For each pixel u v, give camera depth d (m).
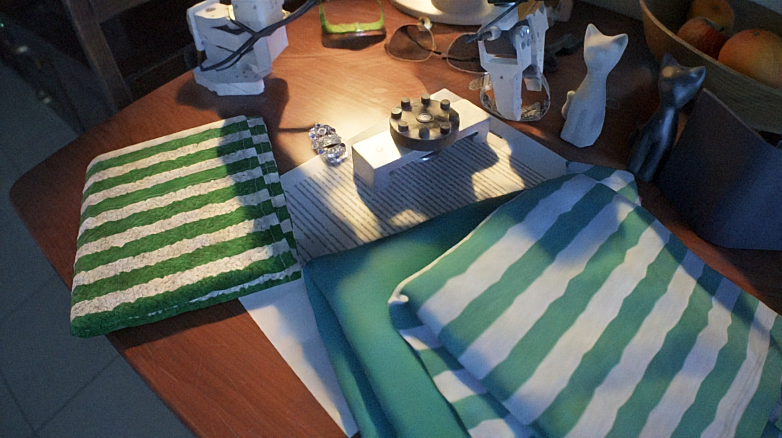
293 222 0.351
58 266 0.316
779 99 0.338
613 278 0.274
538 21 0.386
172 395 0.253
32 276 1.176
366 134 0.427
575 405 0.219
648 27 0.439
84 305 0.274
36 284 1.158
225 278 0.295
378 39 0.563
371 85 0.487
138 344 0.275
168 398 0.252
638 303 0.262
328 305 0.279
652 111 0.467
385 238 0.302
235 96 0.473
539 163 0.402
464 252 0.277
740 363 0.236
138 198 0.345
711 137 0.312
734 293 0.287
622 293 0.267
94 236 0.317
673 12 0.522
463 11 0.585
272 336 0.284
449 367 0.239
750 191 0.293
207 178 0.361
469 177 0.388
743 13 0.511
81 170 0.392
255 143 0.398
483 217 0.312
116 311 0.274
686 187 0.349
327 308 0.278
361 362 0.238
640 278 0.273
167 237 0.318
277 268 0.304
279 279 0.308
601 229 0.304
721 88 0.376
